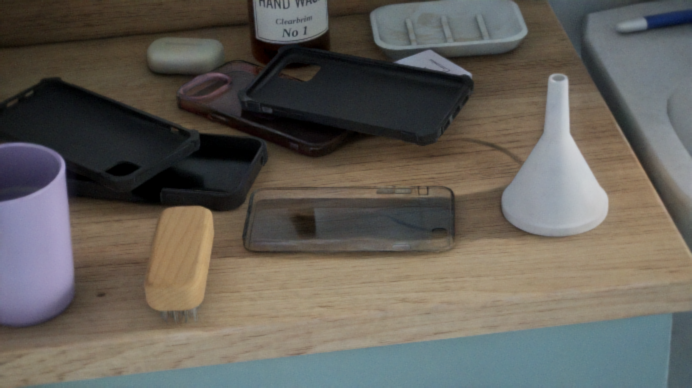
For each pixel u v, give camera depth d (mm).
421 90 1167
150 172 1082
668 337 1032
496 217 1052
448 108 1127
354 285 992
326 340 971
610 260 1002
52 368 956
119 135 1138
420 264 1008
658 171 1139
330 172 1112
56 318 976
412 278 995
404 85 1175
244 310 974
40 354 950
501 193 1078
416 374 1022
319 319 964
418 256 1016
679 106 1256
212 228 1011
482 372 1028
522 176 1039
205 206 1075
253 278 1004
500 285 984
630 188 1075
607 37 1320
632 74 1261
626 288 980
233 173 1112
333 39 1296
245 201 1084
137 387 999
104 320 972
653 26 1323
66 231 959
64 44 1312
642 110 1209
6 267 941
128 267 1021
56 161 958
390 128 1114
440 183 1093
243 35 1310
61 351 951
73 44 1311
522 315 980
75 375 961
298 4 1220
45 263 949
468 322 978
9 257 936
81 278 1013
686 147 1275
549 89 1007
